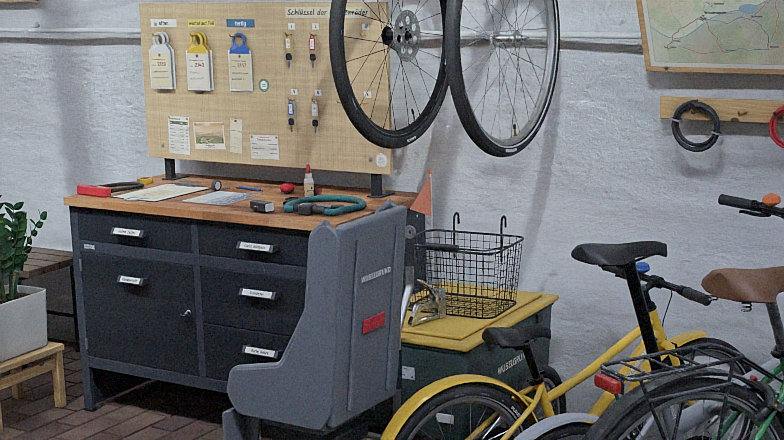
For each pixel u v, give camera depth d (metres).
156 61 5.032
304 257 4.367
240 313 4.558
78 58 5.500
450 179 4.766
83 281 4.932
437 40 4.538
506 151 3.888
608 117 4.357
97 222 4.836
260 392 3.730
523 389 3.865
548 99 4.121
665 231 4.387
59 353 5.059
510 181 4.640
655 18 4.006
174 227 4.643
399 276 3.778
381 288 3.703
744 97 4.071
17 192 5.977
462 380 3.692
